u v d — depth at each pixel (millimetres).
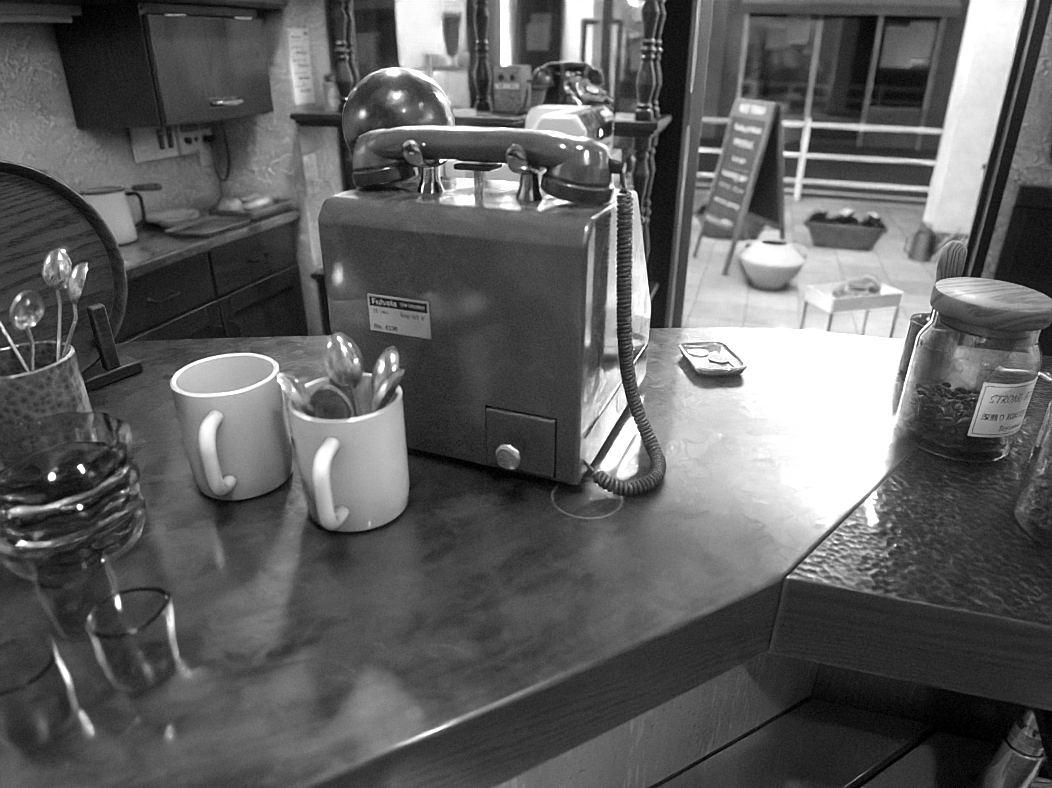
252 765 343
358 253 540
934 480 576
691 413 683
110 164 1879
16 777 332
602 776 511
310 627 428
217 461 494
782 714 621
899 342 853
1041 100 1689
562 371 514
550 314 499
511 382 535
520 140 506
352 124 742
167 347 833
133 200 1970
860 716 616
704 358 793
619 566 481
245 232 1995
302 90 2109
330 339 523
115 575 468
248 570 475
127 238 1814
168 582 463
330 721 367
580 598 452
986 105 4950
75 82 1705
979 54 4833
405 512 536
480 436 568
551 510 539
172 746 351
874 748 586
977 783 539
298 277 2298
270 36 2015
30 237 689
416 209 516
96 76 1678
